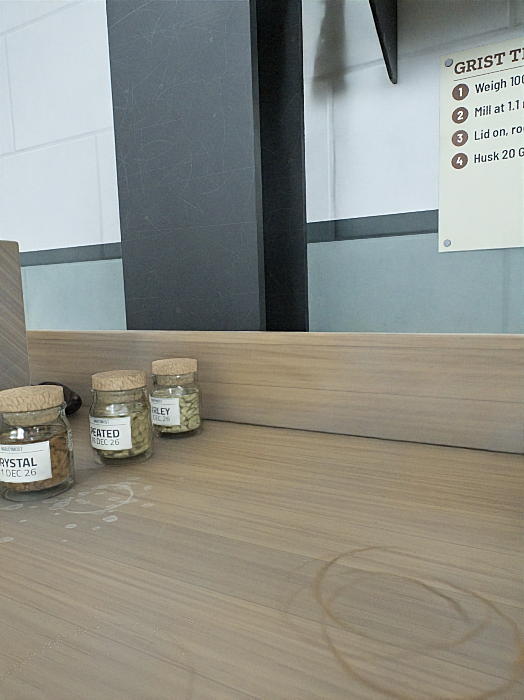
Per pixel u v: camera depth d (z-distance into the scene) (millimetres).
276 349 566
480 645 217
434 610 242
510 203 605
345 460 460
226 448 507
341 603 250
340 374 533
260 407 585
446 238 643
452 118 624
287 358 561
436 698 190
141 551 307
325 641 223
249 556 297
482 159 613
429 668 205
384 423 517
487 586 260
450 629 228
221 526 337
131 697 195
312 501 372
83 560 299
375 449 489
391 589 260
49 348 747
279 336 562
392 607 245
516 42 583
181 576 278
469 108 614
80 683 203
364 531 324
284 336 559
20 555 307
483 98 605
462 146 622
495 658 210
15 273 482
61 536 330
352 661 210
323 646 220
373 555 294
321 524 335
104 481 427
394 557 291
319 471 434
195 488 405
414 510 352
